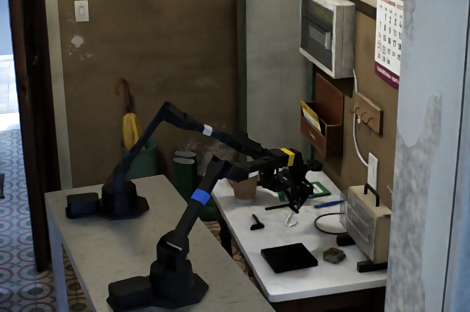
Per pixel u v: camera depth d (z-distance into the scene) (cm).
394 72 265.2
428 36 89.3
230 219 302.8
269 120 474.1
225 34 472.2
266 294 257.1
